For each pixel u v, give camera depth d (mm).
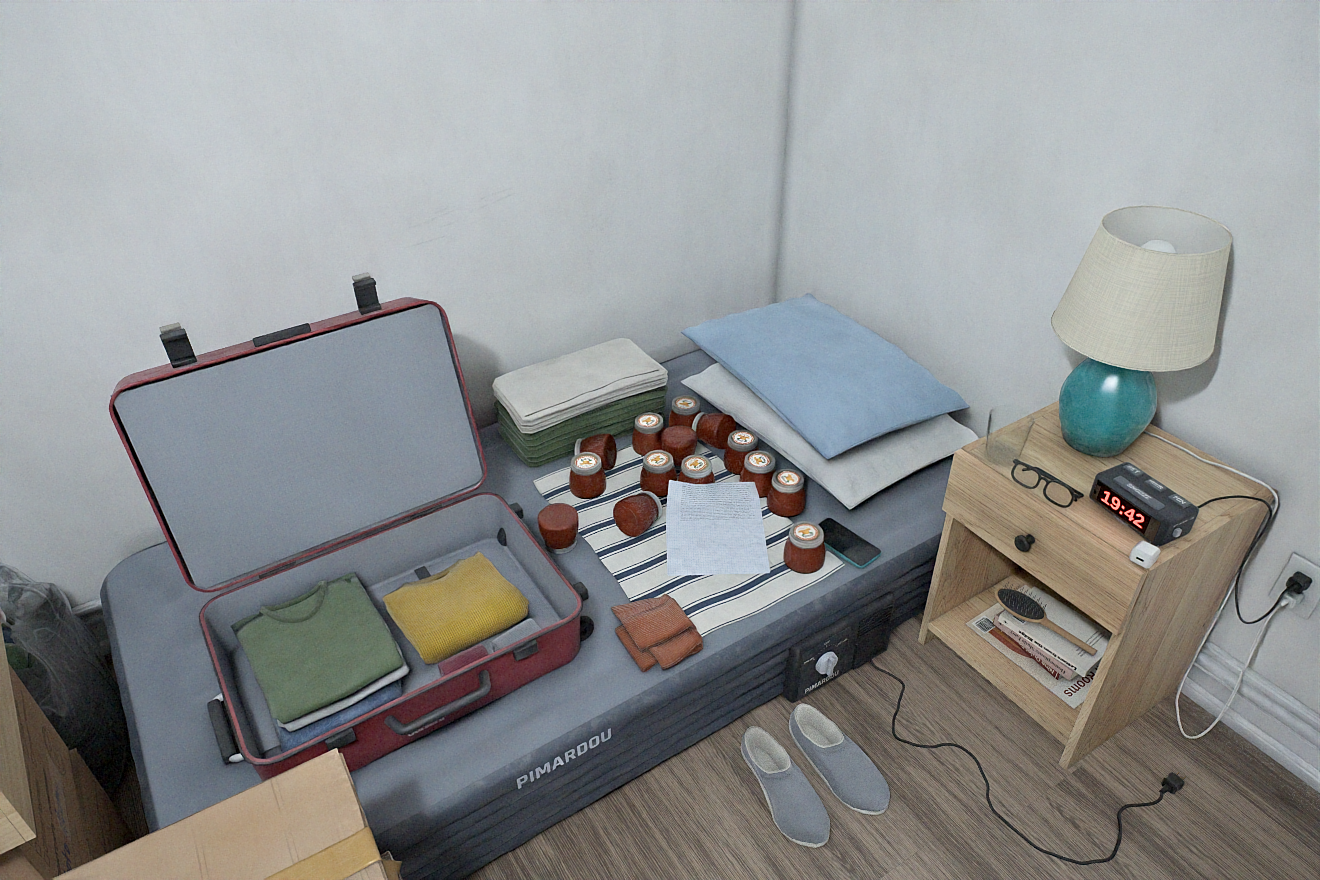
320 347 1692
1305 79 1420
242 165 1785
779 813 1729
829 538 1981
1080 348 1570
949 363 2258
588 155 2183
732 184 2465
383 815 1502
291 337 1657
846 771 1766
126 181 1694
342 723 1584
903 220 2223
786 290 2721
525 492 2145
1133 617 1570
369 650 1641
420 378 1809
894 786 1815
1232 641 1864
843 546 1961
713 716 1857
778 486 2016
